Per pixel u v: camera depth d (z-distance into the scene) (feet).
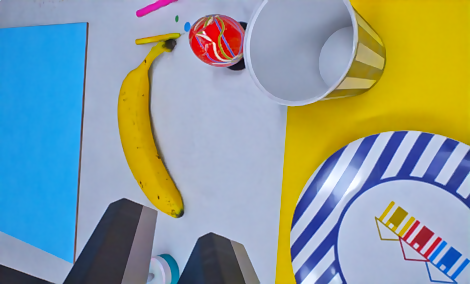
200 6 1.485
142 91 1.572
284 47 1.093
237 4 1.396
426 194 1.059
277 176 1.318
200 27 1.216
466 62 1.008
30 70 2.071
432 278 1.052
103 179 1.791
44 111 2.007
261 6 0.985
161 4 1.561
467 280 1.009
